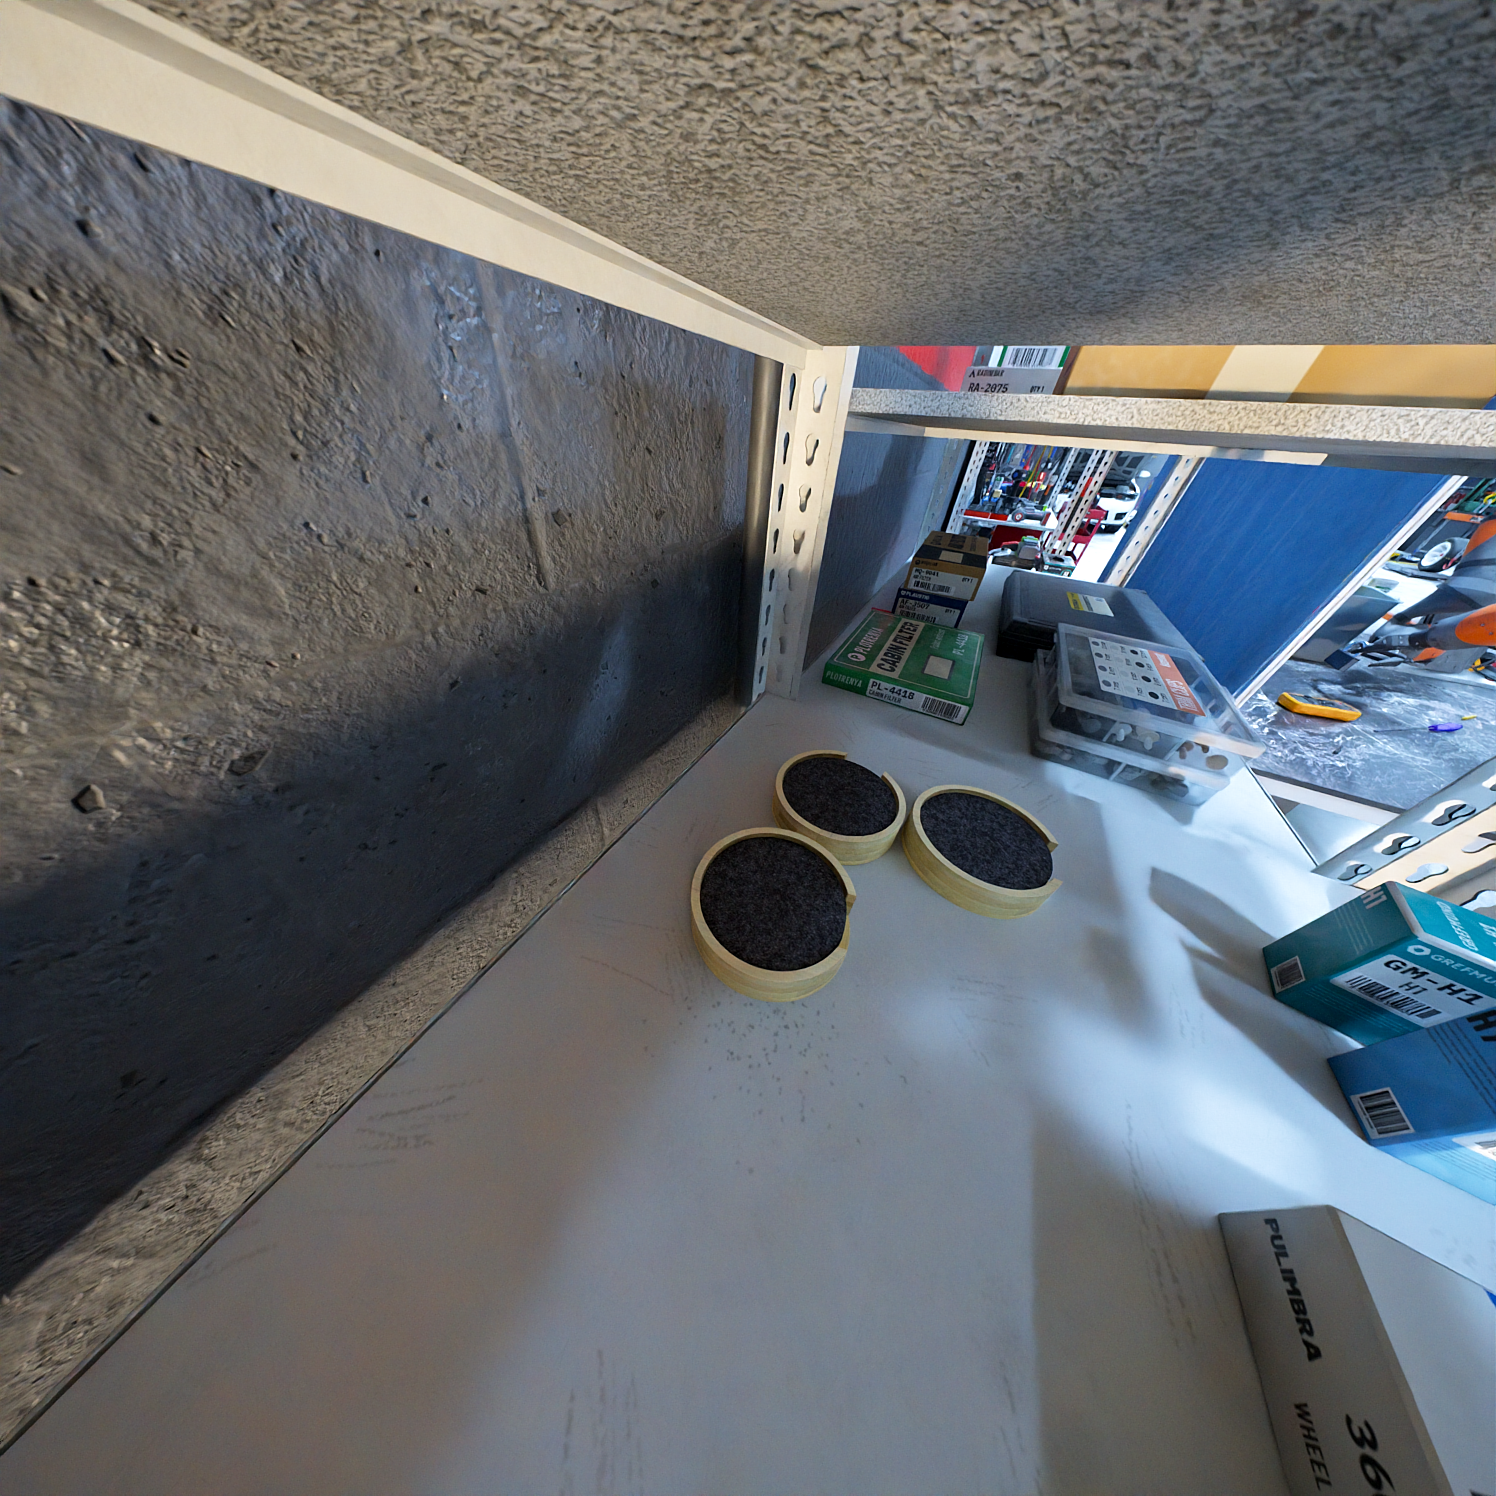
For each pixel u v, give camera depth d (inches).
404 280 6.86
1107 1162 8.02
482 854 12.46
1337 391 11.62
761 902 10.79
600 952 10.58
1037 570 74.82
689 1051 9.03
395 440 7.46
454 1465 5.37
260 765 7.37
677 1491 5.32
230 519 6.14
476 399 8.32
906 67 2.94
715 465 15.85
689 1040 9.19
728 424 15.68
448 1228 6.91
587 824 16.61
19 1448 5.30
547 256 6.06
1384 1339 5.28
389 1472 5.31
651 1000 9.78
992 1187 7.66
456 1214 7.03
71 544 5.13
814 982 9.54
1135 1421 5.89
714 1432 5.65
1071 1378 6.13
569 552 11.47
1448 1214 7.72
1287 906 12.88
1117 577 48.78
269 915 8.27
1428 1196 7.90
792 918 10.48
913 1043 9.40
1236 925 12.26
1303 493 42.20
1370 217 4.29
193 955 7.47
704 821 14.24
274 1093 9.55
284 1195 7.09
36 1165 6.67
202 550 6.01
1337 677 63.58
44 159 4.28
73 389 4.81
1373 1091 8.63
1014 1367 6.18
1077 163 3.80
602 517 12.05
